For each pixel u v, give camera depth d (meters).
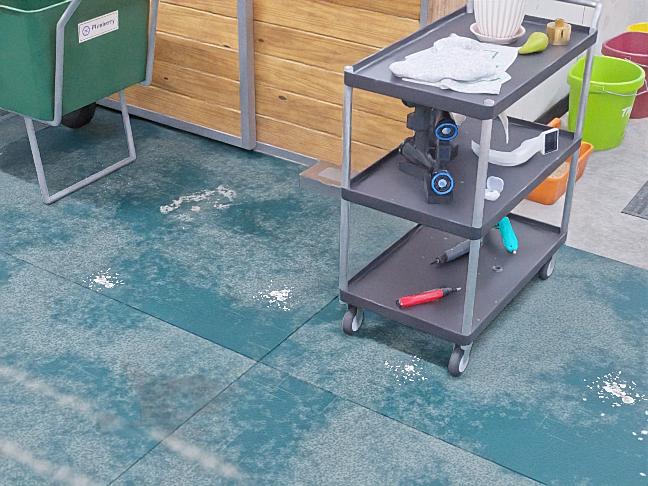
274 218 3.810
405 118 3.842
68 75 3.623
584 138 4.352
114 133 4.476
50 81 3.558
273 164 4.217
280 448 2.699
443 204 2.850
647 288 3.409
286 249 3.610
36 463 2.639
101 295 3.338
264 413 2.824
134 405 2.848
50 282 3.404
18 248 3.597
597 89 4.182
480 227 2.692
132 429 2.759
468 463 2.656
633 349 3.105
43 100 3.582
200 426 2.773
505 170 3.045
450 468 2.639
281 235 3.698
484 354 3.075
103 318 3.222
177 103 4.404
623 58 4.506
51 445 2.700
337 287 3.395
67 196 3.948
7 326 3.178
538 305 3.313
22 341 3.109
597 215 3.856
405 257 3.276
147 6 3.845
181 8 4.162
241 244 3.638
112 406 2.843
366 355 3.064
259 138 4.311
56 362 3.018
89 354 3.055
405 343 3.120
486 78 2.687
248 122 4.207
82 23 3.587
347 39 3.842
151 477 2.598
